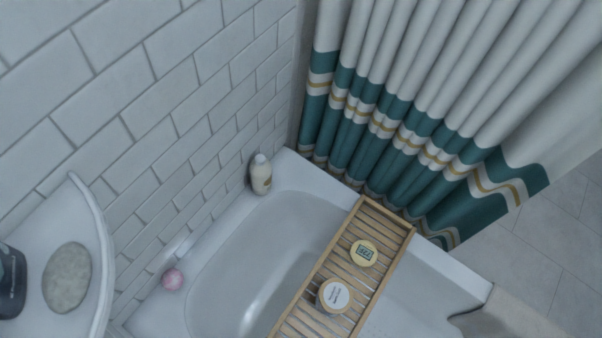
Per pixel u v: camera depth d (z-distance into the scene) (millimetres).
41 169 414
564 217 1626
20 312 375
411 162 925
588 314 1415
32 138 378
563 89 543
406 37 645
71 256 387
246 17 597
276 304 1298
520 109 602
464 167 792
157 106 539
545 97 585
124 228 660
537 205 1646
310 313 949
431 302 1189
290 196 1141
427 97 711
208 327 1094
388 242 1053
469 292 1012
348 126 957
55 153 420
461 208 910
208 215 992
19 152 373
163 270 942
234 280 1211
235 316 1251
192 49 530
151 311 934
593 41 455
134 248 736
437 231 1086
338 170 1167
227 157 869
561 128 572
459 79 637
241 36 619
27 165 392
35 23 306
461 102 674
